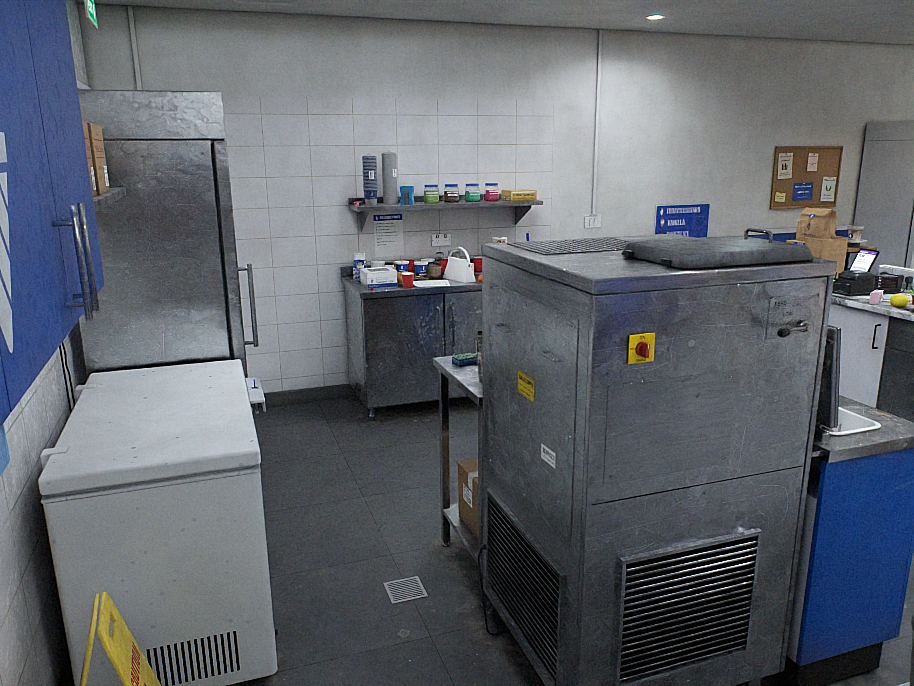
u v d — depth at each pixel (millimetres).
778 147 6032
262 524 2282
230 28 4487
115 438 2308
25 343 967
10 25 1058
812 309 1968
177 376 2946
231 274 3138
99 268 1680
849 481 2168
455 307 4747
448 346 4798
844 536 2220
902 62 6265
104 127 2844
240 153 4680
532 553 2240
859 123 6271
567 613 2044
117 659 1808
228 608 2306
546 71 5227
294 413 4992
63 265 1269
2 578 1867
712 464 1984
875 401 3979
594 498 1882
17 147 1028
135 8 4295
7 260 919
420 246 5232
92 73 4303
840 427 2410
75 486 2060
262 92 4636
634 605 2015
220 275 3124
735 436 1991
